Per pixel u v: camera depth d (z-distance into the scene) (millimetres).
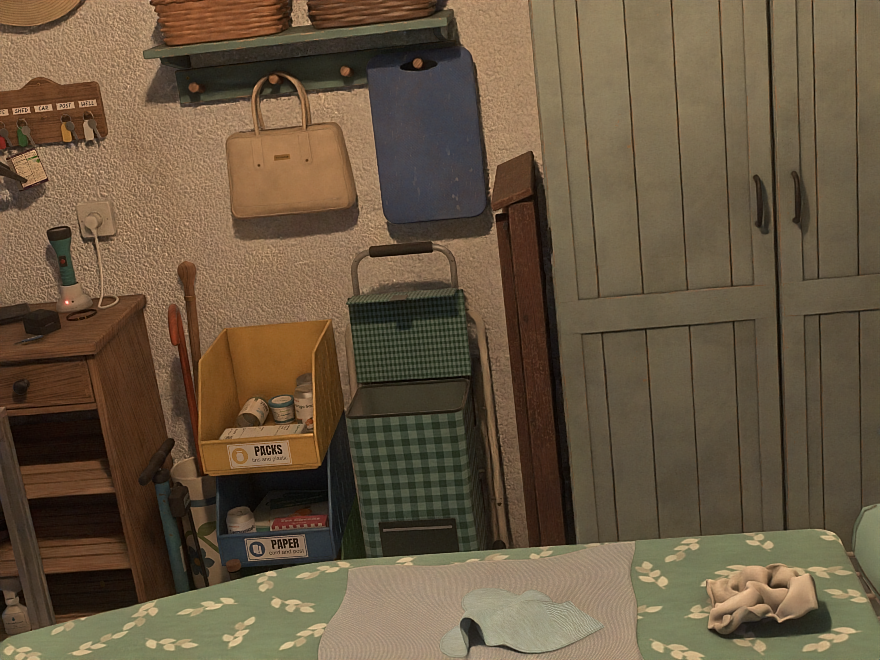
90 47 3101
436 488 2925
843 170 2553
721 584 1473
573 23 2501
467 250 3193
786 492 2786
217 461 2995
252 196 3061
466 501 2929
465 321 3017
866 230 2588
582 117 2558
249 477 3387
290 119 3120
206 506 3257
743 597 1411
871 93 2501
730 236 2614
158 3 2831
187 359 3118
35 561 2666
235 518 3054
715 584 1464
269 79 2998
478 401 3284
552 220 2625
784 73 2496
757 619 1400
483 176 3038
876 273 2615
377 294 3019
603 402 2750
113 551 3179
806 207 2583
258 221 3209
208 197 3198
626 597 1504
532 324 2758
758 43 2482
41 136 3159
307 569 1664
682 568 1556
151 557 3189
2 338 3030
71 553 3195
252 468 2994
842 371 2688
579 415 2758
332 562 1675
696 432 2756
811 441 2743
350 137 3123
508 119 3081
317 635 1504
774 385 2703
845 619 1409
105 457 3232
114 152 3180
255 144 3031
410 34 3035
